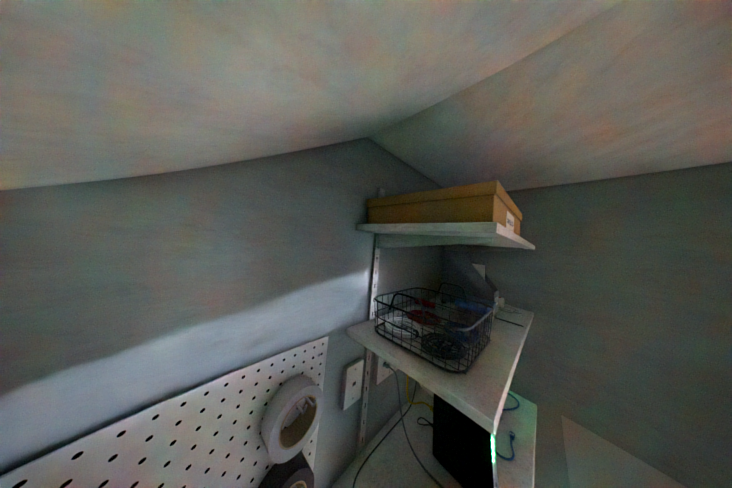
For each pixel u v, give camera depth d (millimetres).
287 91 174
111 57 104
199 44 106
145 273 316
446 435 636
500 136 604
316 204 521
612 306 842
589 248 890
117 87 123
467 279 929
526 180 937
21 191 261
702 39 368
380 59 174
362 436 661
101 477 297
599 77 416
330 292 562
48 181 254
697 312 746
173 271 335
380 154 709
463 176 936
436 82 305
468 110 503
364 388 661
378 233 690
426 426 758
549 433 939
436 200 469
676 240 775
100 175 269
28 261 264
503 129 570
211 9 91
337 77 178
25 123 143
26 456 277
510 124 548
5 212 256
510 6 178
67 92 122
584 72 404
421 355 482
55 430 285
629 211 838
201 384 369
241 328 405
